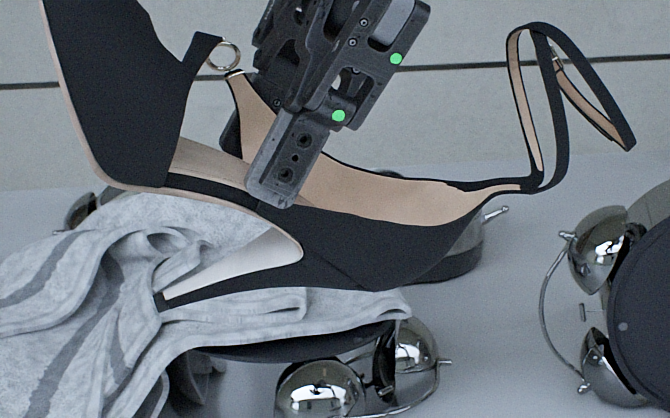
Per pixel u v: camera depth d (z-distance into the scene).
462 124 1.783
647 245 1.102
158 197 1.289
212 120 1.753
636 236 1.107
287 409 1.089
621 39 1.768
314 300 1.158
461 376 1.207
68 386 1.139
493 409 1.163
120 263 1.250
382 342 1.135
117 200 1.310
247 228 1.272
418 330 1.148
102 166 0.716
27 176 1.754
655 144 1.814
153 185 0.734
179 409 1.151
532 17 1.750
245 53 1.732
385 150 1.784
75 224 1.347
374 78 0.704
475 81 1.768
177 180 0.741
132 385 1.120
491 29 1.750
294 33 0.778
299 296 1.130
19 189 1.758
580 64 0.755
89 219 1.305
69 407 1.122
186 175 0.743
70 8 0.692
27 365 1.164
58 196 1.527
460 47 1.753
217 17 1.716
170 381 1.158
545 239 1.425
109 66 0.698
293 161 0.731
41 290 1.244
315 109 0.709
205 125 1.754
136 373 1.124
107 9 0.698
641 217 1.121
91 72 0.697
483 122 1.785
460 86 1.768
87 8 0.694
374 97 0.708
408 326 1.146
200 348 1.116
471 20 1.744
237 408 1.114
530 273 1.364
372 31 0.696
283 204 0.743
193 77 0.723
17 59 1.710
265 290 1.145
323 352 1.115
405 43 0.699
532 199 1.505
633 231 1.116
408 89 1.763
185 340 1.108
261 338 1.118
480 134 1.789
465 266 1.354
